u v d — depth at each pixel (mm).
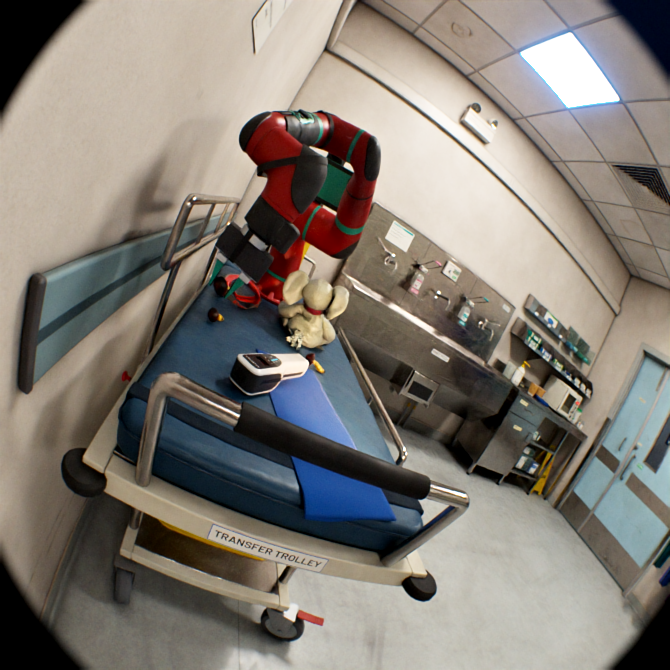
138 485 429
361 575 559
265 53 893
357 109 2551
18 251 252
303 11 965
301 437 385
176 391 339
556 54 1588
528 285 3328
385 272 2922
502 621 1485
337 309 1098
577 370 3715
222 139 1027
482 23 1783
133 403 458
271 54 970
